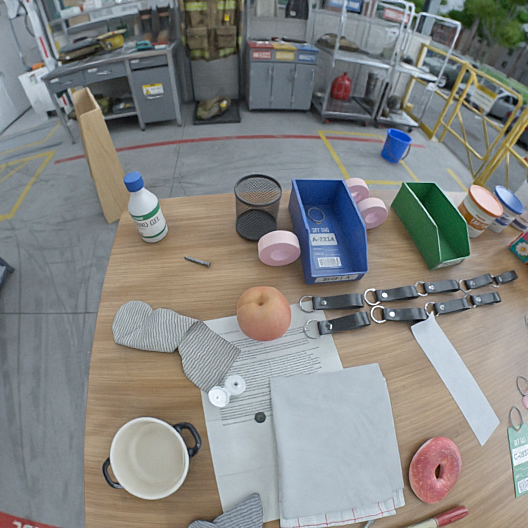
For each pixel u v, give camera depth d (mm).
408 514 204
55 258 1405
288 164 2051
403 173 2117
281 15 2110
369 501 213
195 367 323
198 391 309
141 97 2067
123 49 1828
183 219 489
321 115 2467
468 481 217
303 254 421
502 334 355
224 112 2630
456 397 296
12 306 1173
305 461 252
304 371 331
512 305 392
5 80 2540
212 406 298
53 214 1643
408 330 367
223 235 469
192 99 2866
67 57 1744
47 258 1401
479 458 234
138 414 282
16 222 1587
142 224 405
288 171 1990
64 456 768
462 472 227
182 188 1822
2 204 1720
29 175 1973
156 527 196
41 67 2229
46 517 579
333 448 261
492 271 444
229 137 2292
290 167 2026
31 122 2853
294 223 475
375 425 276
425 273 435
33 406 873
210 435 275
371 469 241
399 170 2141
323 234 474
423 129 2765
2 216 1627
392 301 399
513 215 458
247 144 2221
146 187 1826
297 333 364
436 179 2125
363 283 419
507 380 302
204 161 2037
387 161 2216
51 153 2203
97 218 1624
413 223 475
